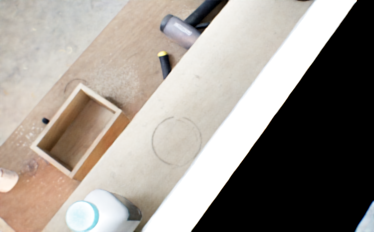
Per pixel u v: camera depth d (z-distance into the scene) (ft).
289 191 1.008
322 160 1.027
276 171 1.025
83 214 1.082
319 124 1.057
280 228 0.981
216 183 1.025
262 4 1.850
